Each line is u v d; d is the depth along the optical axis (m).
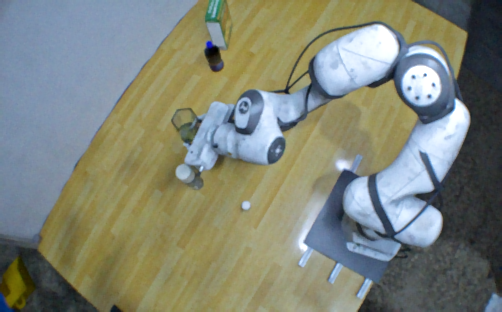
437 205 1.875
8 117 0.802
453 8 2.301
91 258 1.108
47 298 1.927
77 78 1.018
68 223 1.157
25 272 1.959
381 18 1.289
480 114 2.012
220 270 1.058
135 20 1.130
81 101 1.092
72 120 1.096
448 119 0.528
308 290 1.012
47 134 1.002
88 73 1.060
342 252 1.012
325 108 1.189
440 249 1.791
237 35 1.323
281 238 1.071
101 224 1.143
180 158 1.188
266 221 1.092
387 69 0.571
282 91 0.862
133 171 1.192
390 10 1.299
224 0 1.152
